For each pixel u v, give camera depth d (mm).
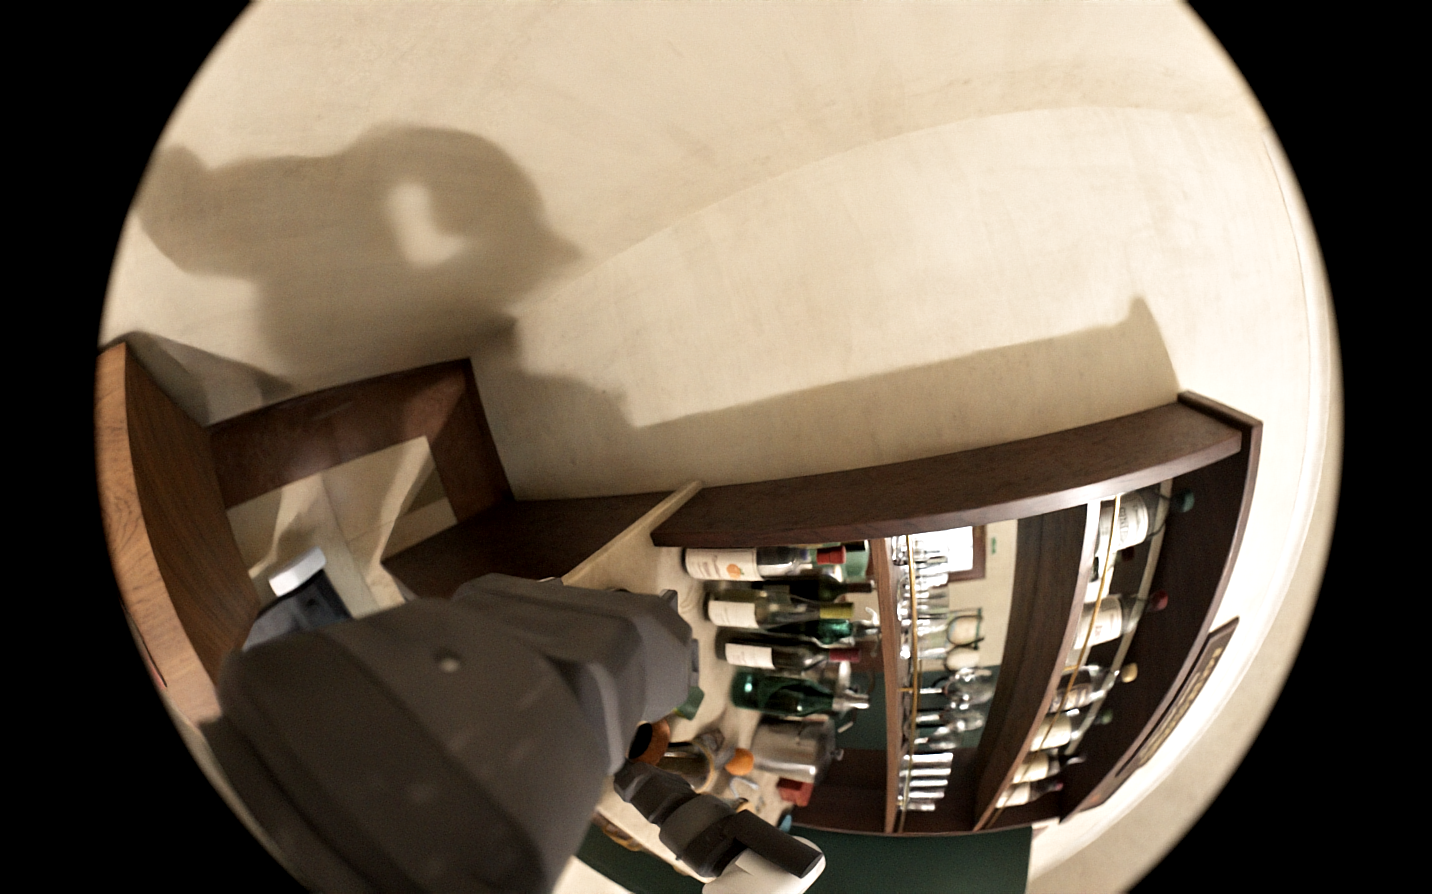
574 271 761
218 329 177
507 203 400
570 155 355
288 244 197
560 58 201
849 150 504
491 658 64
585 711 87
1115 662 422
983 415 523
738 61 265
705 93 310
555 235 555
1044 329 441
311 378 552
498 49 161
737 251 641
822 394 642
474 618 74
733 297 669
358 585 688
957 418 545
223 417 343
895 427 598
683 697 122
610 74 243
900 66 279
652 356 780
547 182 393
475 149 270
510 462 1153
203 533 169
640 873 653
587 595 143
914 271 520
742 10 192
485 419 1156
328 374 598
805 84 317
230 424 386
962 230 465
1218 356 238
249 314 222
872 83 317
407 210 300
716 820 229
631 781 275
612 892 800
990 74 264
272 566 450
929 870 429
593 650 98
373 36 78
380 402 875
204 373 196
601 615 128
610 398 863
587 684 88
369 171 205
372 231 292
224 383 270
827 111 381
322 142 130
